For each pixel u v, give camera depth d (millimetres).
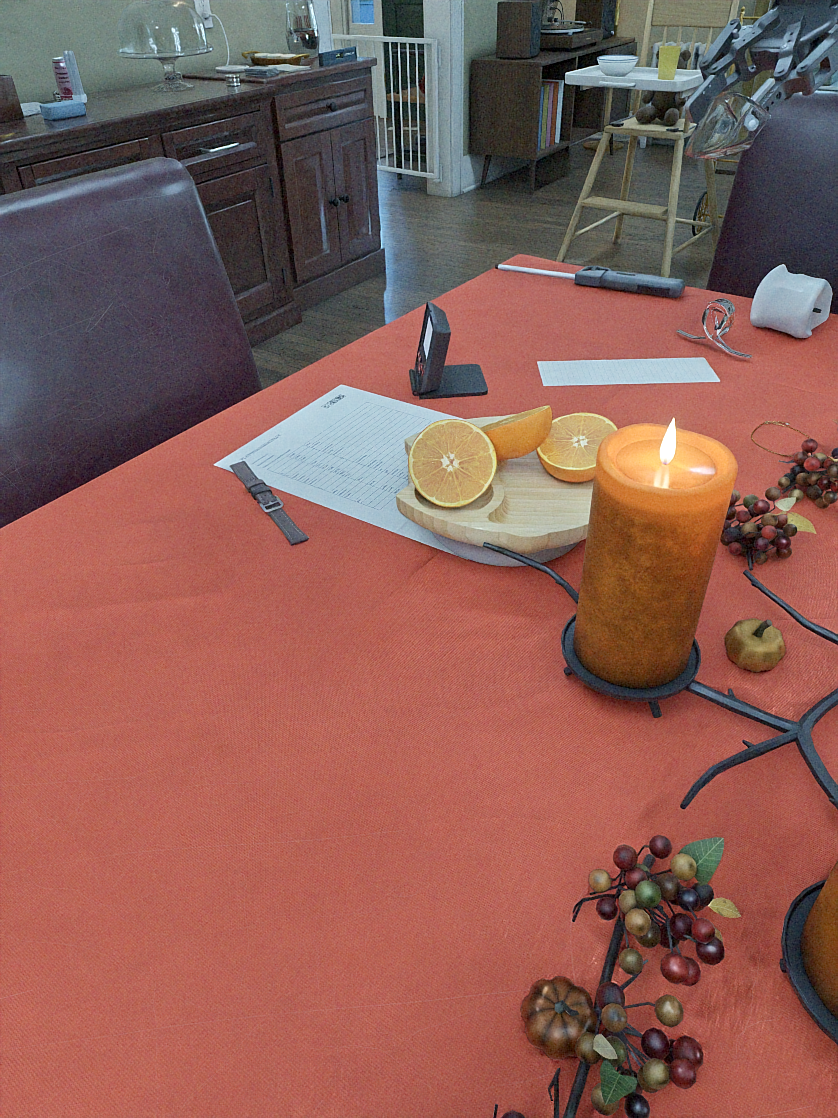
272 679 560
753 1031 373
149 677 565
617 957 401
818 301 972
